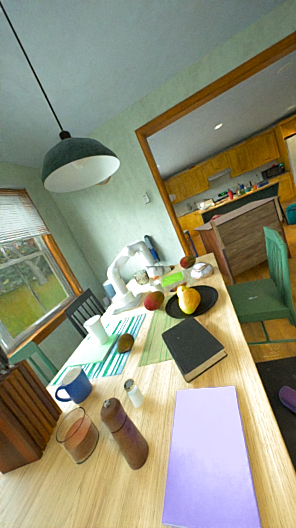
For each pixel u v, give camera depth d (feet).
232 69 5.136
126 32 3.651
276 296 3.806
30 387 1.867
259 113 12.498
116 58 4.101
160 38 4.086
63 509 1.268
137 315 3.516
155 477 1.227
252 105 10.481
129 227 7.182
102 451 1.513
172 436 1.380
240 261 7.351
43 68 3.643
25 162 6.460
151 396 1.798
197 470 1.152
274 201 7.223
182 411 1.518
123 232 7.297
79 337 6.284
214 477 1.094
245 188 14.644
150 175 6.432
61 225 7.326
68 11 2.954
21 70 3.507
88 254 7.929
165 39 4.161
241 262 7.368
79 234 7.709
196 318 2.672
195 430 1.356
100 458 1.471
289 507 0.915
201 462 1.179
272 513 0.919
